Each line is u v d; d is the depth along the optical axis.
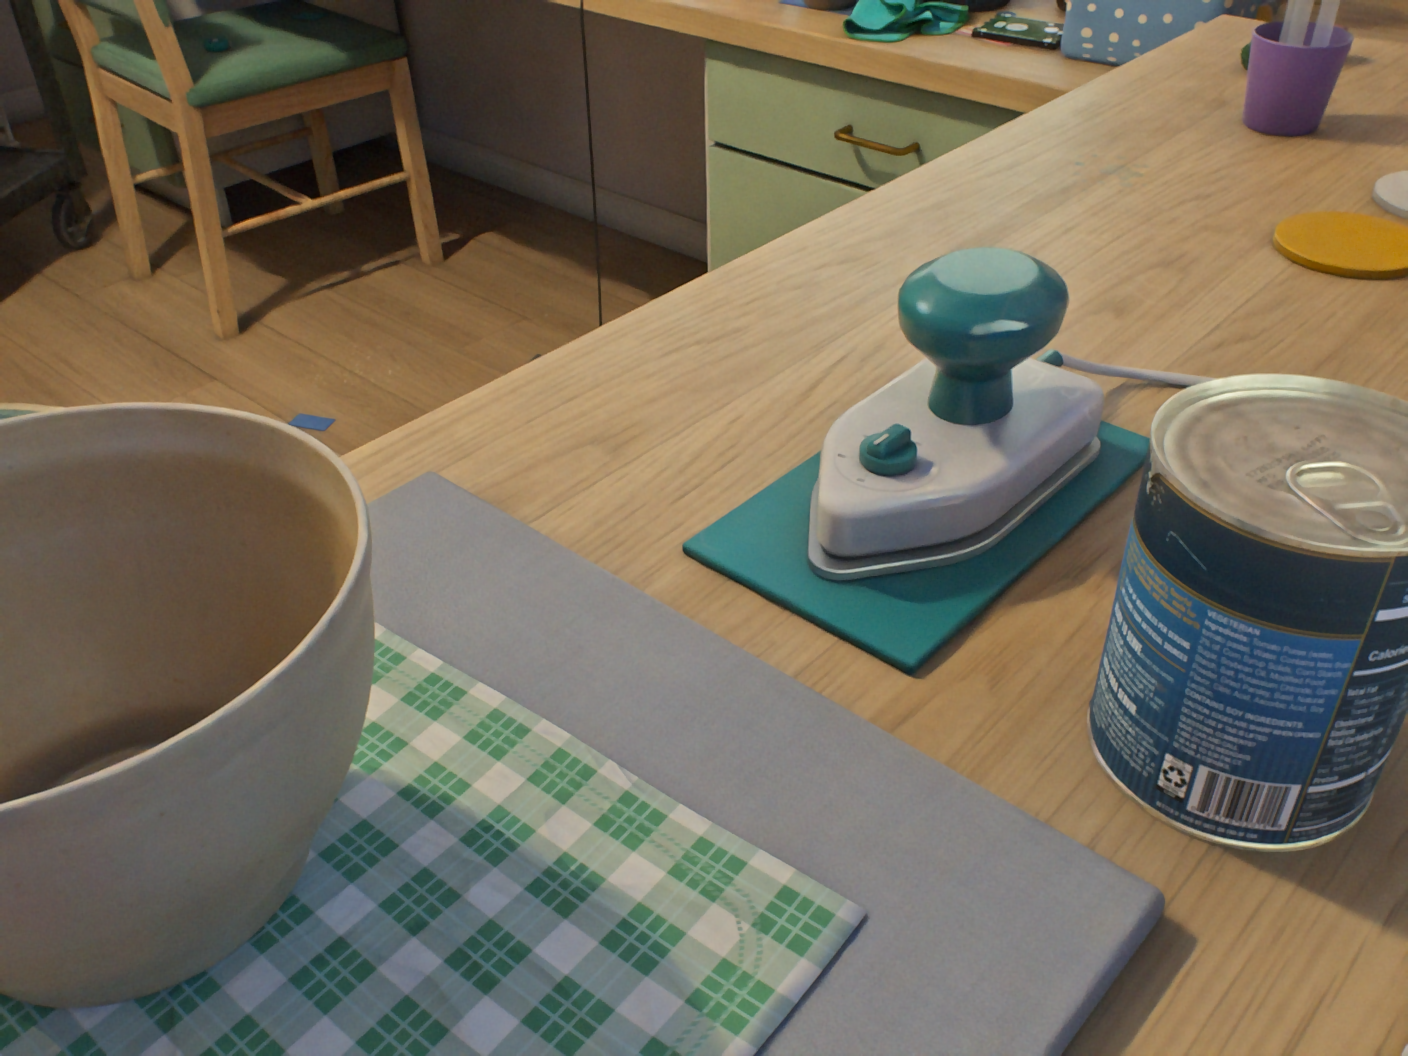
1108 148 0.850
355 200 3.067
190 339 2.504
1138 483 0.534
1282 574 0.323
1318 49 0.819
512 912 0.350
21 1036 0.323
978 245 0.730
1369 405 0.371
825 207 1.609
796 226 1.657
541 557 0.482
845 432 0.502
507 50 2.884
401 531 0.497
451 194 3.087
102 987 0.319
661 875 0.359
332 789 0.318
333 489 0.345
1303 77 0.832
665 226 2.778
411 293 2.651
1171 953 0.351
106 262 2.804
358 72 2.468
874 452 0.473
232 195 3.107
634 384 0.610
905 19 1.470
